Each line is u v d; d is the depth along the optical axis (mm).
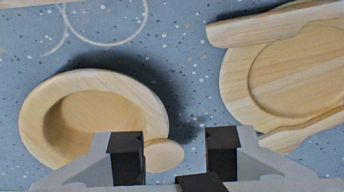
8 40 387
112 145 151
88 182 140
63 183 131
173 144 417
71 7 373
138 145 151
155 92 429
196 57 408
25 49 393
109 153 146
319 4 364
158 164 431
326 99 437
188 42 399
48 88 379
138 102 393
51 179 133
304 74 418
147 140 420
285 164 134
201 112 447
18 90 418
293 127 443
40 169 480
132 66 410
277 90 428
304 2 368
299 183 111
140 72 414
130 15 380
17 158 469
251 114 434
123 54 402
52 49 395
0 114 434
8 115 435
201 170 495
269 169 134
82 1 370
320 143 481
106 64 407
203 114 448
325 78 423
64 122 430
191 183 110
